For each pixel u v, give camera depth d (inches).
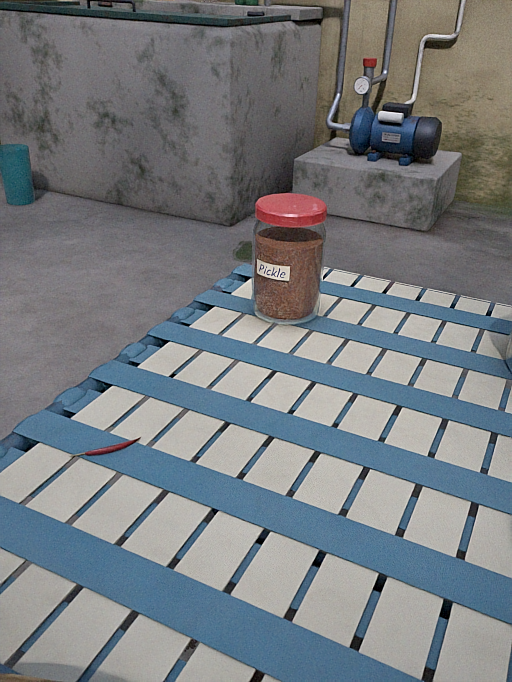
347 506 21.97
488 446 25.10
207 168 91.53
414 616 18.14
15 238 87.37
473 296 75.55
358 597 18.63
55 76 96.22
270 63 92.96
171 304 71.32
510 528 21.20
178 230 92.25
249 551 20.12
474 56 98.93
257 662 16.72
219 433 25.27
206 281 77.03
